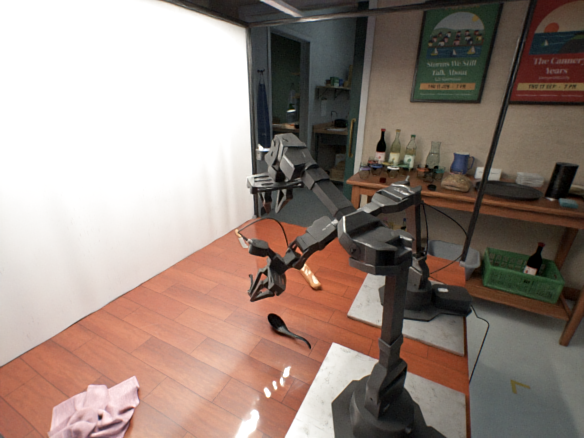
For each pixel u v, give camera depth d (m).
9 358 0.794
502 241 2.262
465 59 1.979
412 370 0.785
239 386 0.736
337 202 0.567
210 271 1.209
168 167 1.137
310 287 1.117
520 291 1.894
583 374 1.596
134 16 0.917
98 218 0.939
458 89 2.053
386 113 2.330
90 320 0.941
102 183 0.925
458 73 2.023
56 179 0.812
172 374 0.765
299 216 3.613
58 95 0.783
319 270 1.226
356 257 0.512
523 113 1.945
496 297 1.886
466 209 1.756
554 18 1.725
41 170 0.780
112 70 0.891
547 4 1.719
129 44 0.919
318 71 4.315
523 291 1.929
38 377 0.752
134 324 0.927
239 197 1.586
